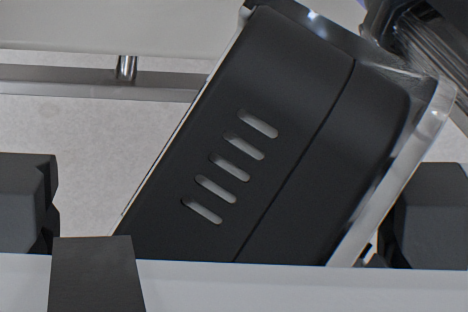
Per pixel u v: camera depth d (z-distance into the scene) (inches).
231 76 4.19
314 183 4.11
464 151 60.74
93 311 2.65
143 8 20.41
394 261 4.68
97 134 58.24
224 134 4.27
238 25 6.03
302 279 3.06
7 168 5.00
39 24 20.42
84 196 60.22
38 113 57.30
